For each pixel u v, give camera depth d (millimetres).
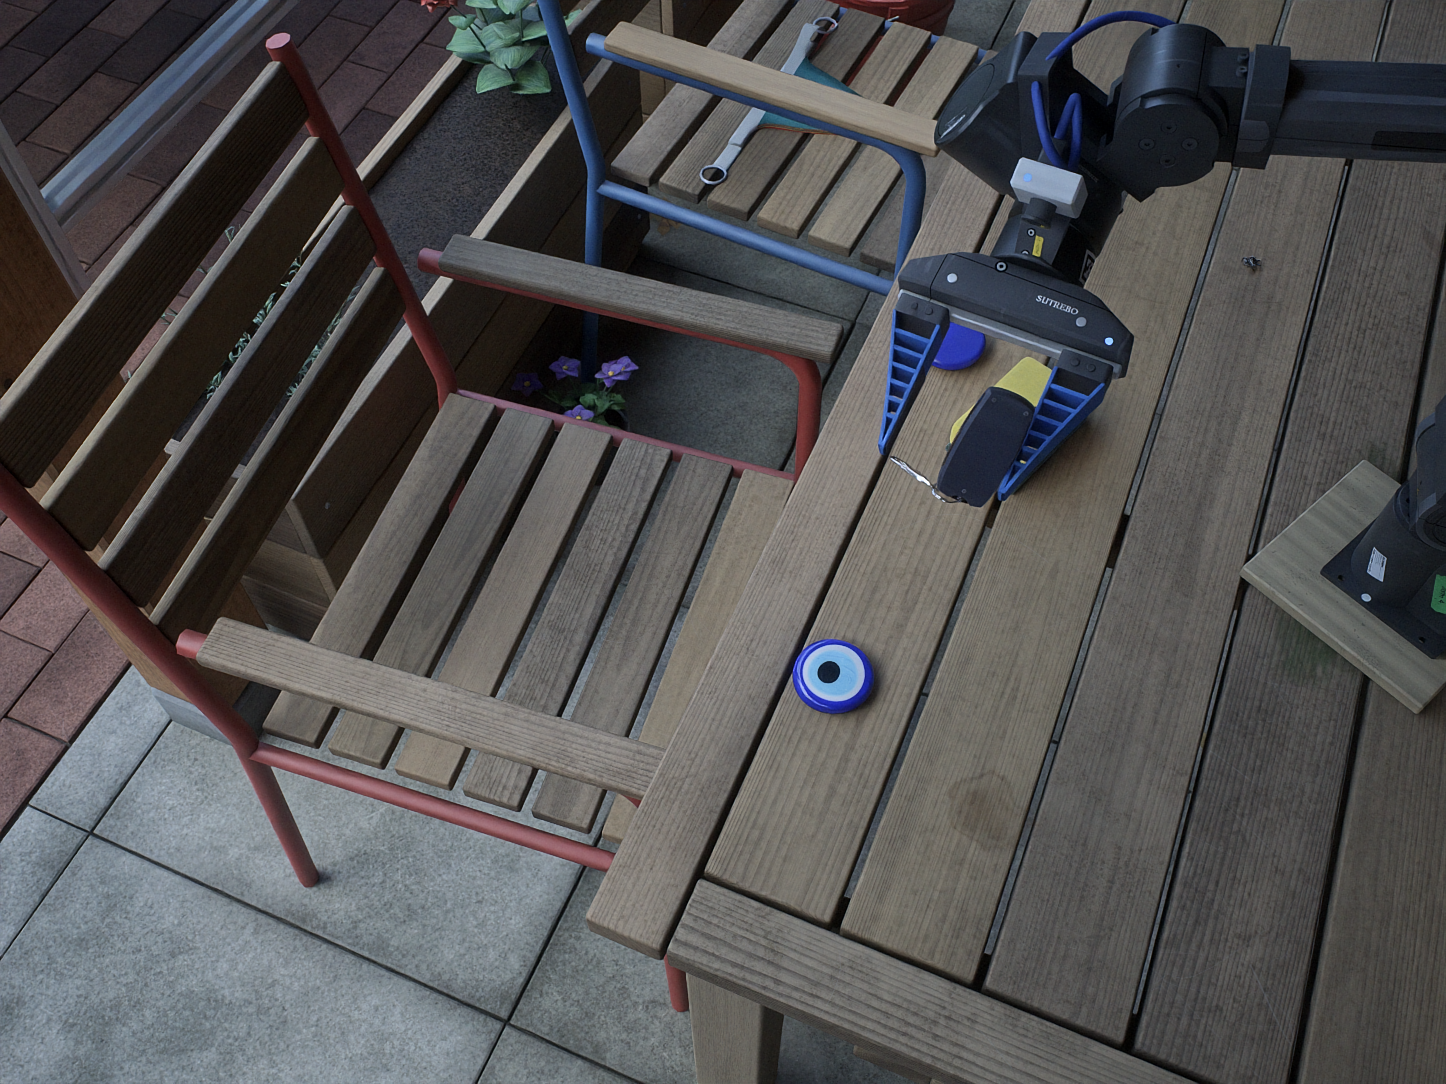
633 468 1471
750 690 983
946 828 924
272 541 1616
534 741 1052
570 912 1656
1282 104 702
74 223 2069
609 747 1048
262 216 1202
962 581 1036
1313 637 1005
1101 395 763
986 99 750
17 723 1804
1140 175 747
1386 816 927
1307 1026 855
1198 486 1082
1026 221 740
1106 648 1001
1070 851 915
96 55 2579
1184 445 1104
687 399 2102
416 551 1414
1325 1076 834
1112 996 861
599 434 1497
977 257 784
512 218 1769
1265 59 709
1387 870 906
